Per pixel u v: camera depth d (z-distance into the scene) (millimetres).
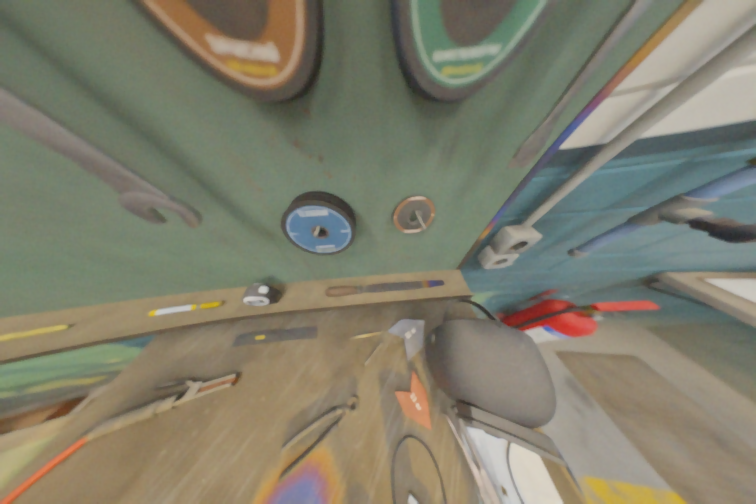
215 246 343
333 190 267
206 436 486
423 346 596
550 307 763
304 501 421
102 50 166
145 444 493
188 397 512
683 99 240
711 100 271
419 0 128
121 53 166
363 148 223
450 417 489
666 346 1402
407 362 566
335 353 583
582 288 796
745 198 422
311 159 228
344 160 232
